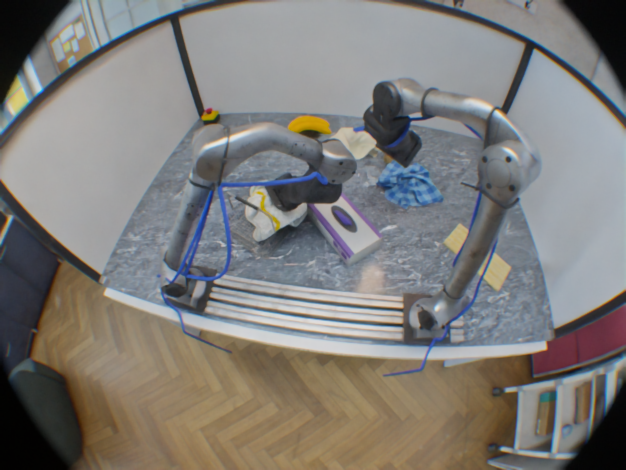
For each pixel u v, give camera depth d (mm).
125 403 1079
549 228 649
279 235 765
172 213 826
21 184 324
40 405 589
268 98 1107
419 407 1134
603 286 367
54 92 352
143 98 751
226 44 865
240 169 937
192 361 1291
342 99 1070
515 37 576
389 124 395
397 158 556
